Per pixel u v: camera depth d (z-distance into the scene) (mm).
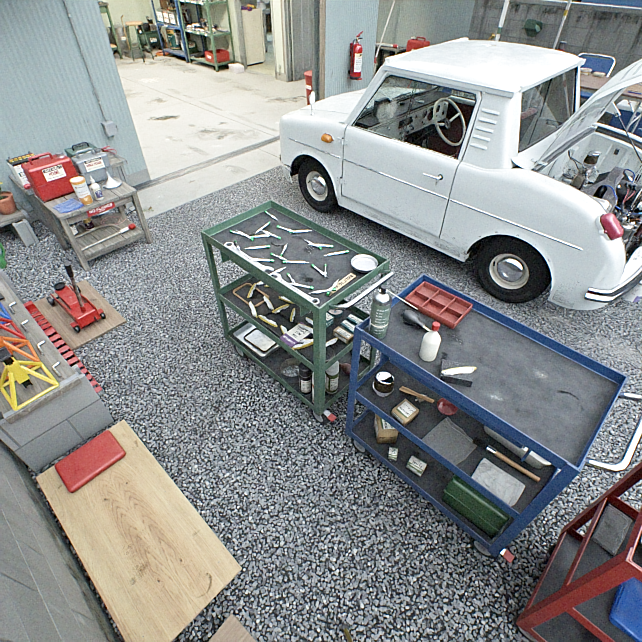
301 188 3658
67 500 1734
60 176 2833
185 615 1445
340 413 2153
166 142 4872
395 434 1804
